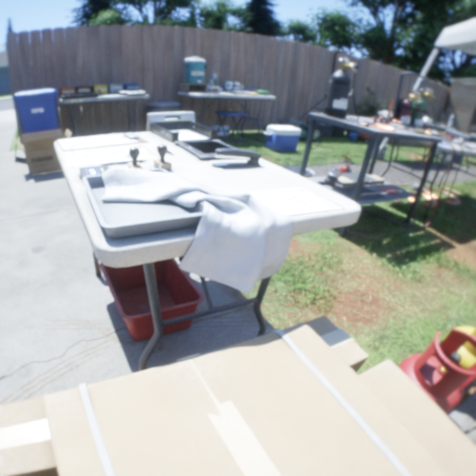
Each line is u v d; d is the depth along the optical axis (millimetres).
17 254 1788
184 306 1164
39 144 2842
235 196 642
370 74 5044
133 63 3783
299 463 419
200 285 1572
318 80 4829
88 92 3527
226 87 4234
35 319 1347
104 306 1431
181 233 569
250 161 927
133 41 3578
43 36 3146
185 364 587
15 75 3351
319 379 554
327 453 429
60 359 1169
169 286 1496
